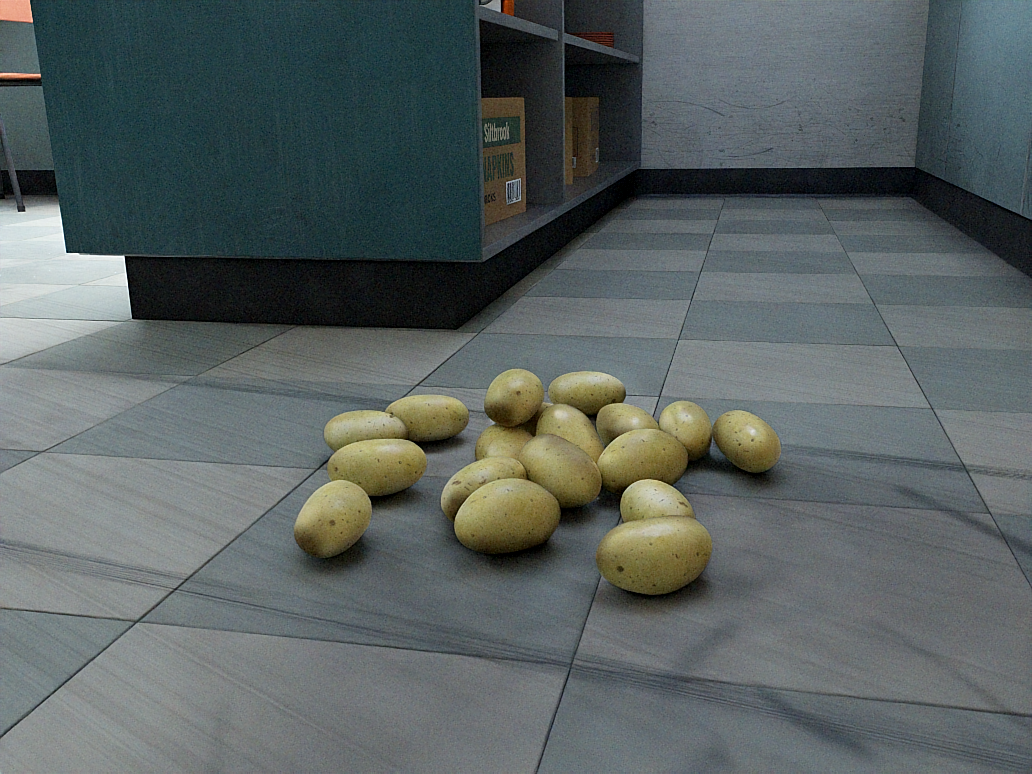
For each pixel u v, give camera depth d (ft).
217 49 5.010
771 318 5.355
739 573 2.504
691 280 6.518
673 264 7.150
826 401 3.891
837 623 2.260
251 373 4.458
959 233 8.400
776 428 3.589
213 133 5.130
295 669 2.118
